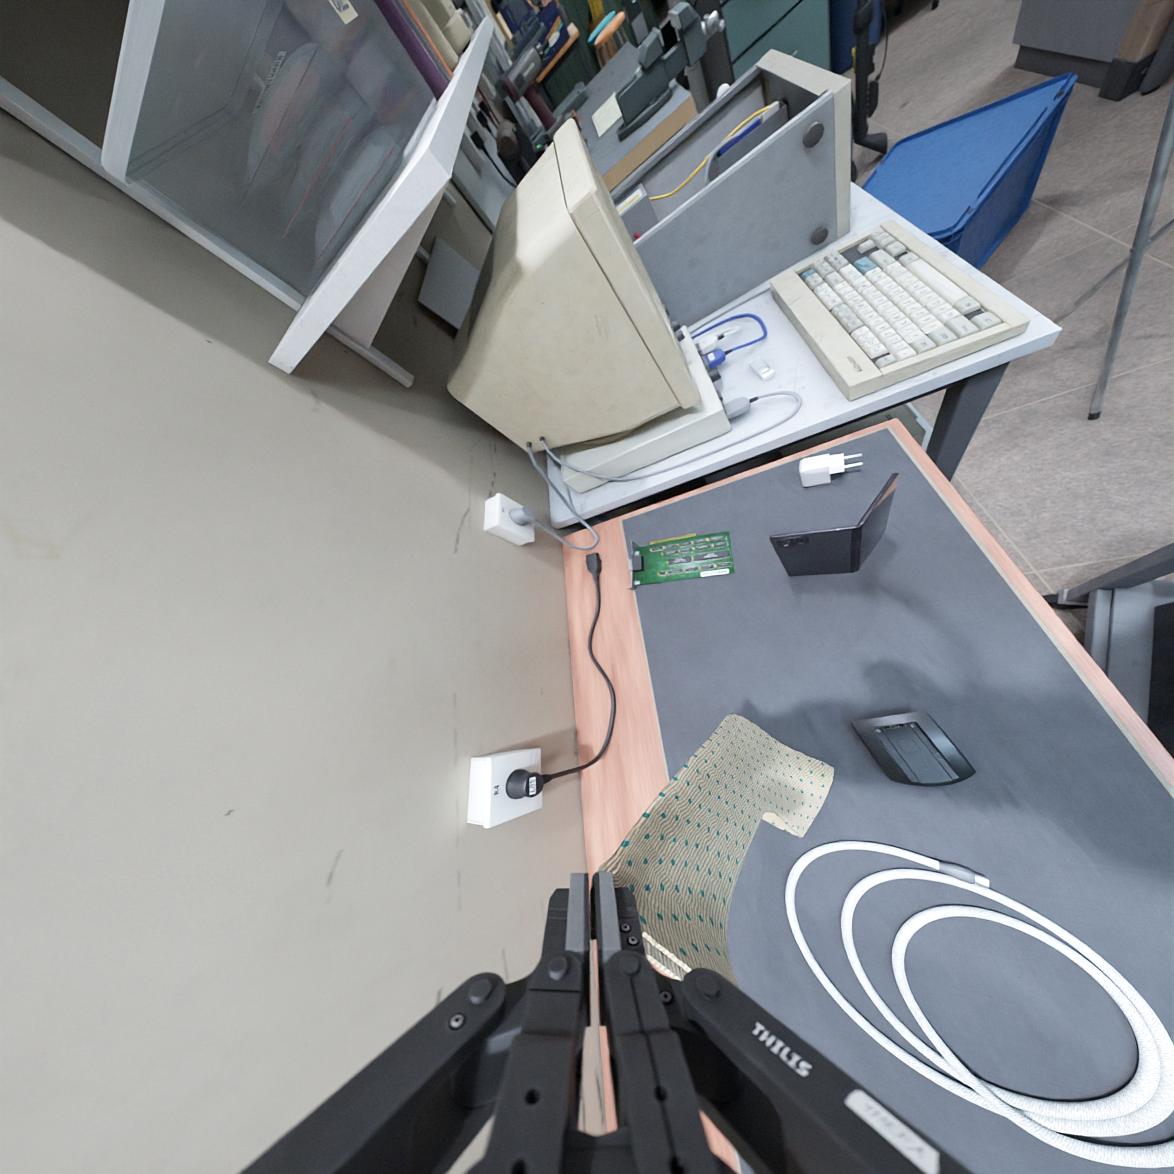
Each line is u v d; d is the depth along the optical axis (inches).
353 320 17.91
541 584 25.54
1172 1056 9.29
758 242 23.78
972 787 12.96
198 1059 8.11
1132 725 11.62
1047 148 39.93
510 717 18.93
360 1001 10.55
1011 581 14.35
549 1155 2.19
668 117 35.42
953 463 25.39
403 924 12.04
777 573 19.42
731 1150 12.96
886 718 14.29
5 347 9.56
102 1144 6.96
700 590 21.50
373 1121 2.47
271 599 12.32
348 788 12.16
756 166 20.36
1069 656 12.83
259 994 9.12
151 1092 7.54
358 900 11.33
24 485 9.01
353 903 11.21
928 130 42.76
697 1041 3.12
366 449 17.66
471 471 23.71
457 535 20.57
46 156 11.70
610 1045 3.37
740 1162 12.73
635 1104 2.42
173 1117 7.63
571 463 26.94
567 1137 2.42
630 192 29.09
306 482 14.71
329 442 16.19
